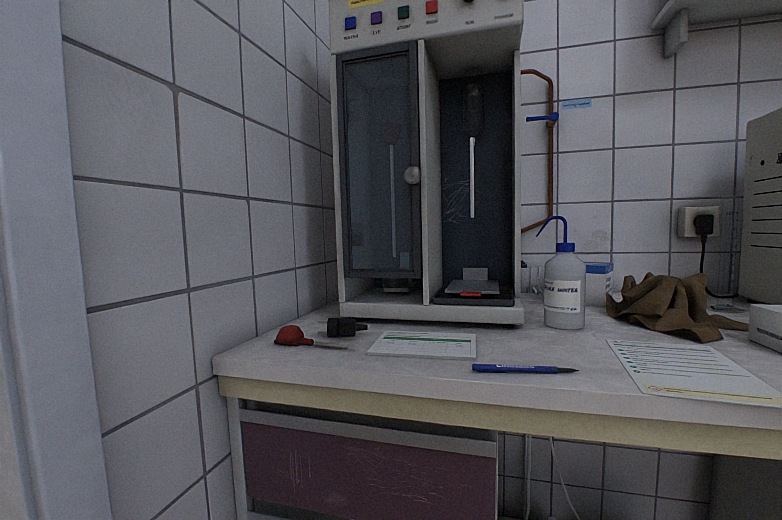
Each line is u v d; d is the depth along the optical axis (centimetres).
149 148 46.1
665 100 94.1
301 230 83.5
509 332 65.4
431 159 73.6
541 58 101.5
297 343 60.6
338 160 72.6
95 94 39.5
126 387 43.0
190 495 52.0
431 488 50.6
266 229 70.6
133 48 43.7
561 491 111.3
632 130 96.9
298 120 82.2
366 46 68.9
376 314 73.5
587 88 99.0
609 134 98.6
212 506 56.2
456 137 84.8
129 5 43.1
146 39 45.4
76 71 37.5
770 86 87.4
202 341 54.8
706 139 92.4
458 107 84.0
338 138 71.4
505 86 80.7
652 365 47.6
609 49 96.6
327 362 52.8
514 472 114.9
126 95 43.0
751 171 80.1
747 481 84.5
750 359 48.5
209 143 56.1
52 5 33.9
